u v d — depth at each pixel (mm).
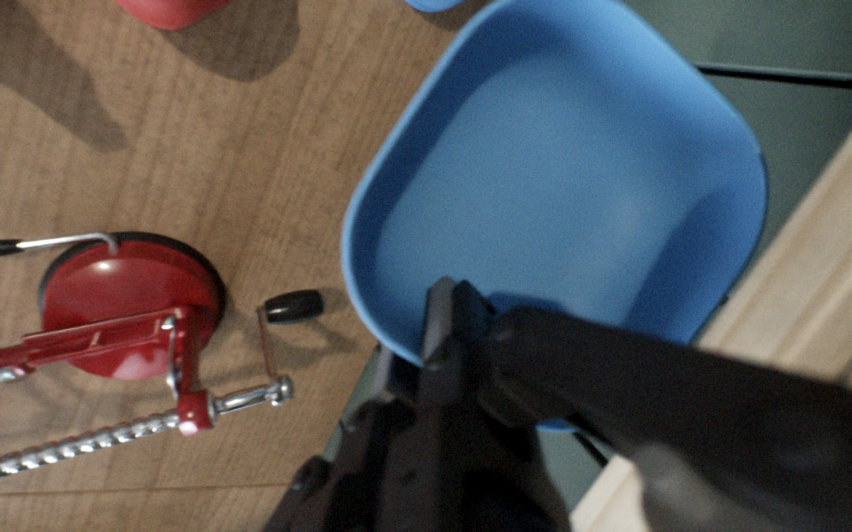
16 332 292
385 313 118
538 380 65
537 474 79
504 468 72
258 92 288
